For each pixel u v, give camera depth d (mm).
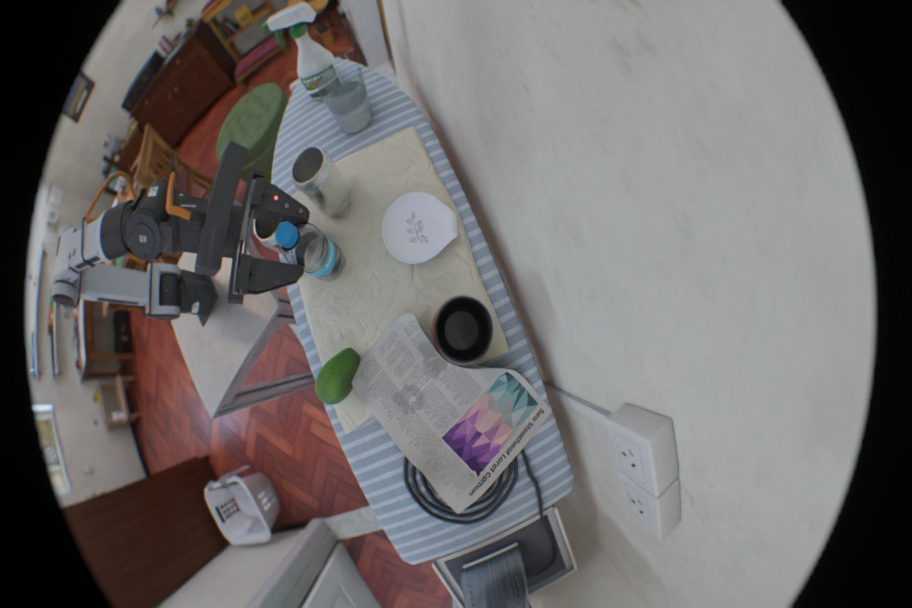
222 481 970
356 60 1429
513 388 412
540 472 404
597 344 263
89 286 117
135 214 121
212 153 1390
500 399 413
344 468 1247
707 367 115
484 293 423
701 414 125
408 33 391
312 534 1062
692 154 82
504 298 425
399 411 409
